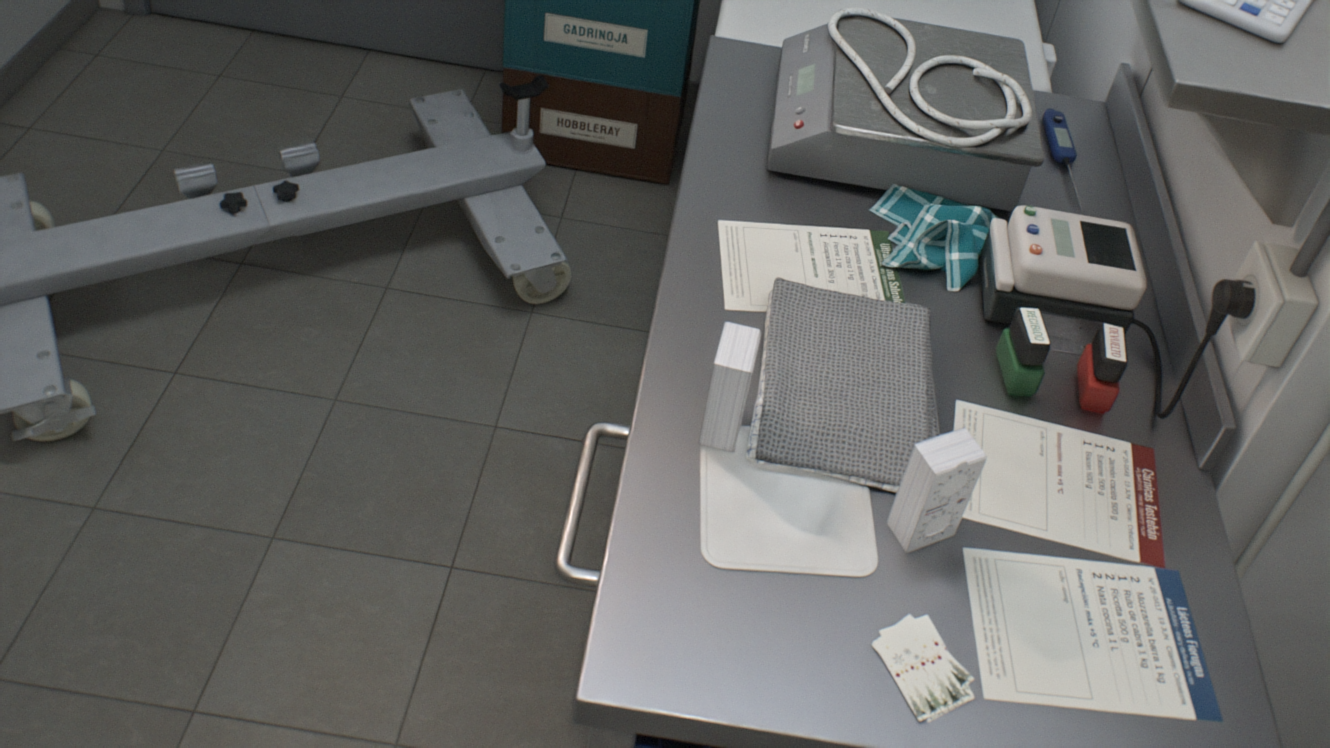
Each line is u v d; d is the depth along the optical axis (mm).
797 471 1202
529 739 1843
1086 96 1983
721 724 998
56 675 1821
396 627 1952
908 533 1138
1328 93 1043
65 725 1768
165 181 2673
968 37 1697
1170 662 1096
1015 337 1309
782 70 1671
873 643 1069
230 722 1803
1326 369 1159
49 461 2099
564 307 2544
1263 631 1420
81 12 3053
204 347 2334
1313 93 1039
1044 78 1888
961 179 1535
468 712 1862
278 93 2964
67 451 2118
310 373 2321
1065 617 1117
